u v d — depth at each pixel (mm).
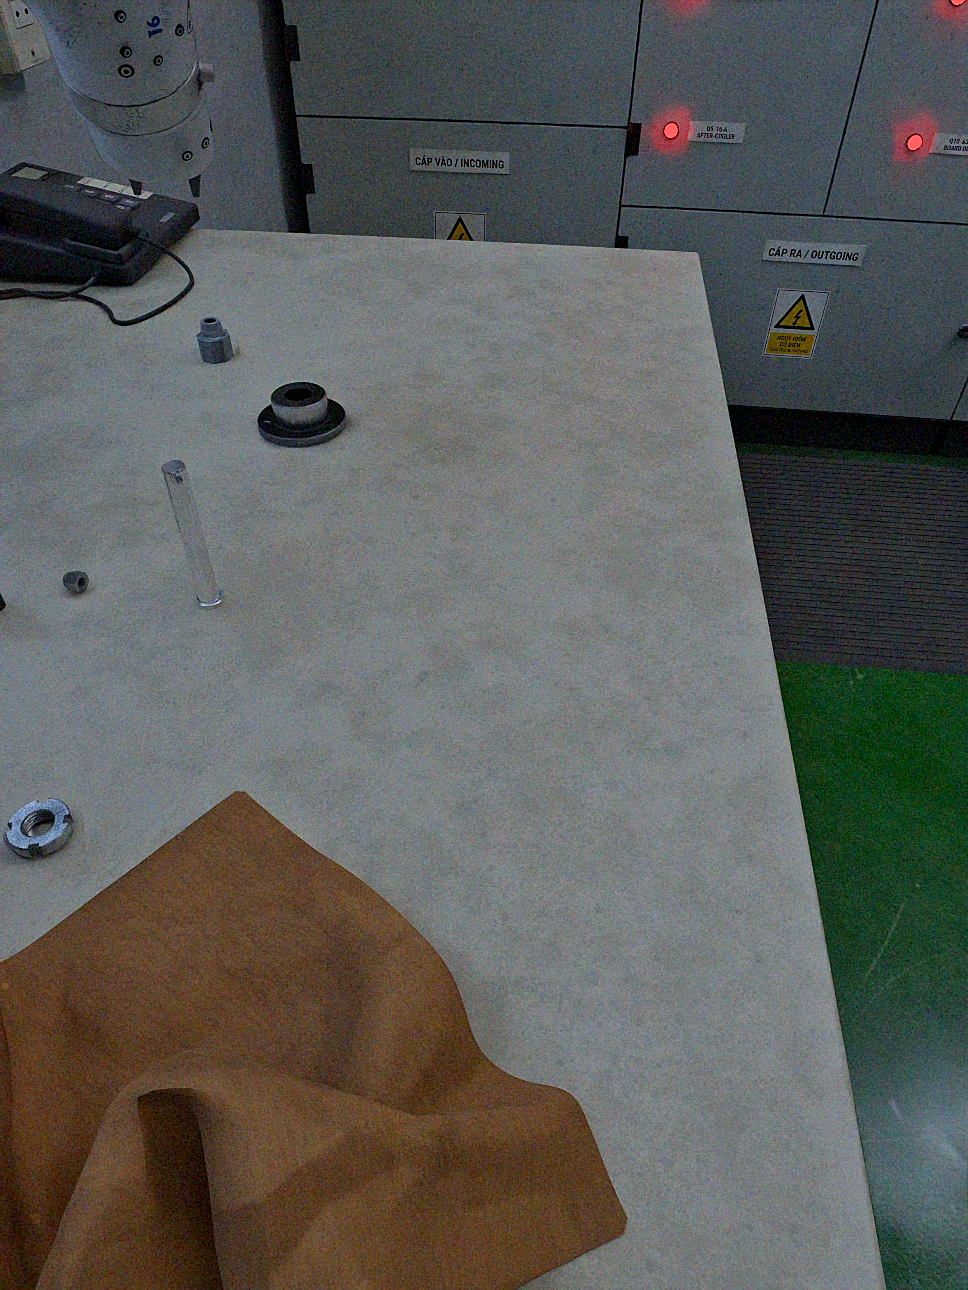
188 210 918
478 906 354
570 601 493
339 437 621
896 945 1138
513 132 1652
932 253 1712
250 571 510
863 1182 282
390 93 1629
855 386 1921
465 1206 245
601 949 341
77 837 376
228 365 703
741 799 394
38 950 336
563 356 718
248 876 354
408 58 1586
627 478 586
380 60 1593
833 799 1310
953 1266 879
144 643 465
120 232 801
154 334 745
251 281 831
